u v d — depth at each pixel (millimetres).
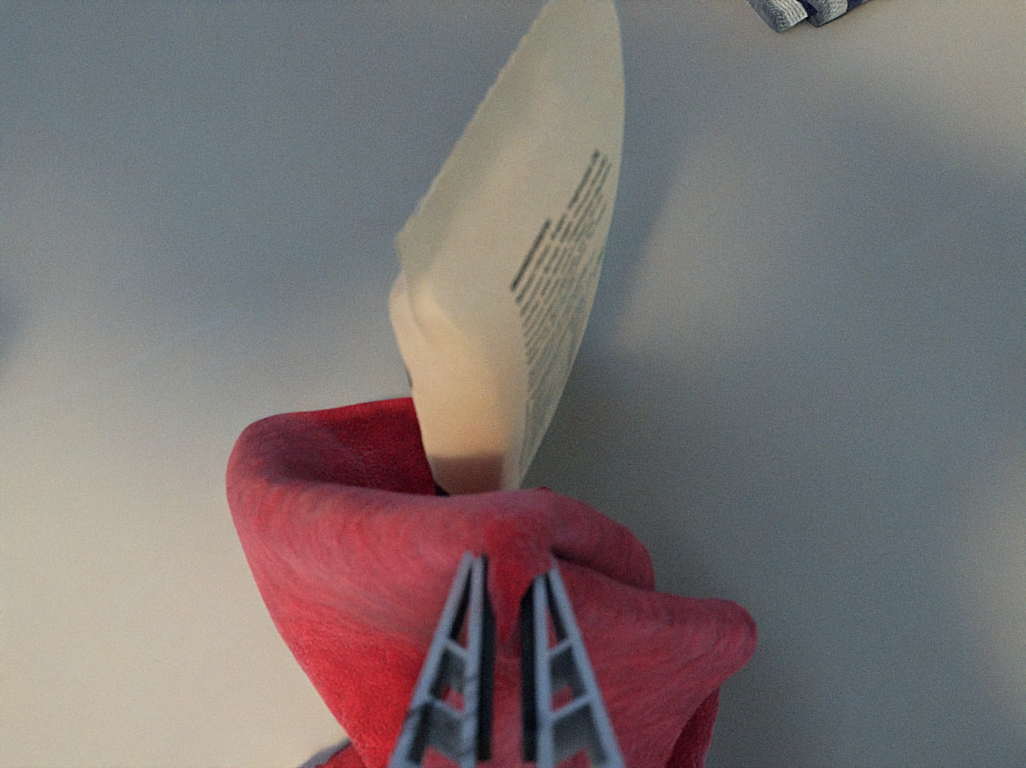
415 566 146
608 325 305
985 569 268
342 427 283
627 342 302
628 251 320
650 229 324
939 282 316
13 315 302
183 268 313
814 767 241
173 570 263
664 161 340
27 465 277
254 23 370
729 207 330
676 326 305
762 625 259
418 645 226
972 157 344
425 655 230
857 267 318
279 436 265
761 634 258
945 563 268
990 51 371
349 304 307
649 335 304
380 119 347
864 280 316
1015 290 315
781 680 252
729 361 299
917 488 280
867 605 262
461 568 125
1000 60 368
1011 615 262
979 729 247
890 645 257
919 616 261
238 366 295
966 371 299
